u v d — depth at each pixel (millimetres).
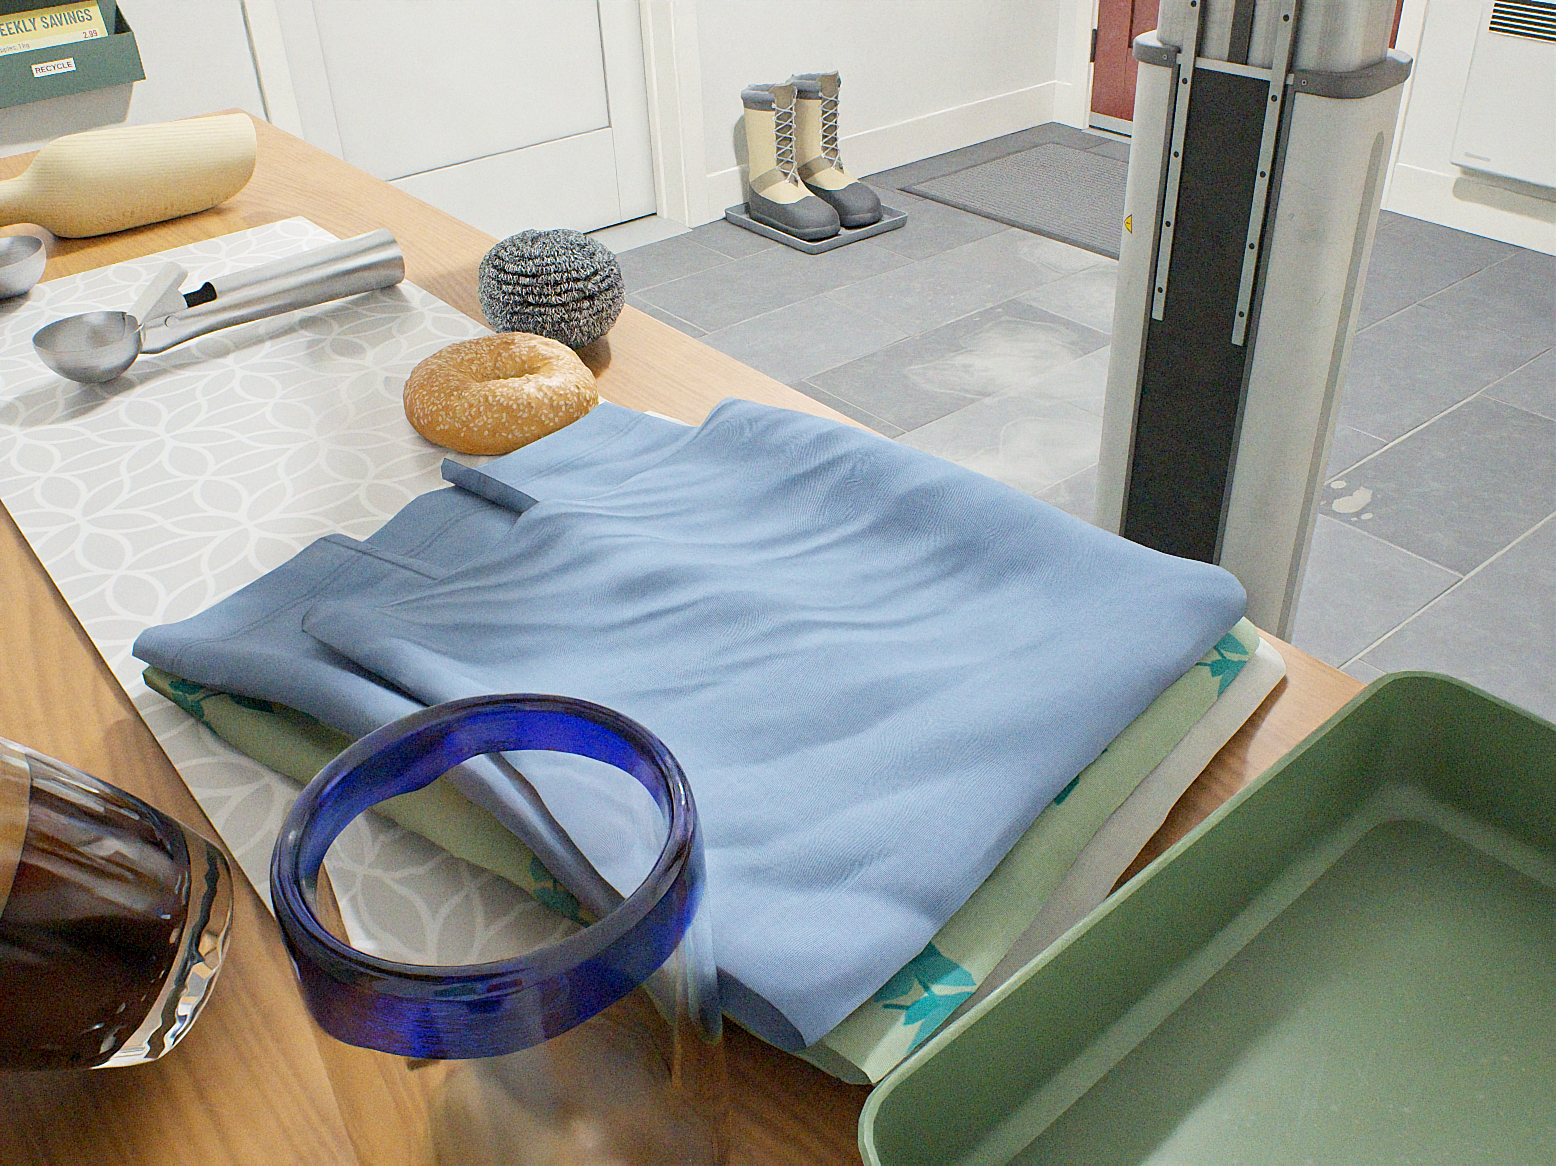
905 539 476
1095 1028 334
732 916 333
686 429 573
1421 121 3290
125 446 623
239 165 906
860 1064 313
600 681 425
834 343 2866
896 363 2777
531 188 3289
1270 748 432
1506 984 347
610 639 444
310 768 418
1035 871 359
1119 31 3870
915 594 458
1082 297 3026
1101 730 378
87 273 812
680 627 444
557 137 3287
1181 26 1103
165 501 580
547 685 423
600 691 420
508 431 591
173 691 453
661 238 3420
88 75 2425
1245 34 1063
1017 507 466
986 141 4020
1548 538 2164
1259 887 371
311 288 730
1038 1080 323
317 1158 322
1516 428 2470
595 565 470
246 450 616
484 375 631
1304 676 461
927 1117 295
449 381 605
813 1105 331
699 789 381
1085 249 3261
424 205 902
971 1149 310
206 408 653
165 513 571
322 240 843
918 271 3183
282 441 622
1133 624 413
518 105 3187
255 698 437
